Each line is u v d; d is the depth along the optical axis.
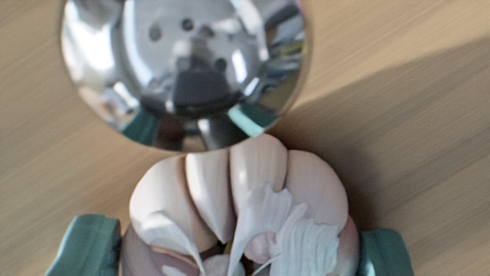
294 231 0.168
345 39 0.183
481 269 0.218
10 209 0.193
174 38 0.090
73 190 0.193
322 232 0.173
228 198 0.171
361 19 0.181
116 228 0.186
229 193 0.172
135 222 0.174
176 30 0.089
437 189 0.205
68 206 0.195
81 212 0.196
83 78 0.096
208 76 0.092
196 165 0.171
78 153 0.188
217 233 0.167
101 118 0.100
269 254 0.173
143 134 0.099
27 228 0.196
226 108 0.095
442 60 0.188
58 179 0.191
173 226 0.165
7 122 0.183
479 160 0.202
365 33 0.183
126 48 0.090
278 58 0.096
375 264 0.179
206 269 0.173
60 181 0.191
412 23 0.183
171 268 0.171
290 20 0.095
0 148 0.186
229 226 0.171
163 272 0.175
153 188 0.172
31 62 0.177
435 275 0.217
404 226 0.209
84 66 0.094
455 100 0.194
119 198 0.195
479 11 0.184
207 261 0.176
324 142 0.195
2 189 0.191
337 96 0.189
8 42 0.174
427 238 0.211
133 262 0.176
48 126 0.184
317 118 0.192
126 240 0.181
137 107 0.094
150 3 0.088
